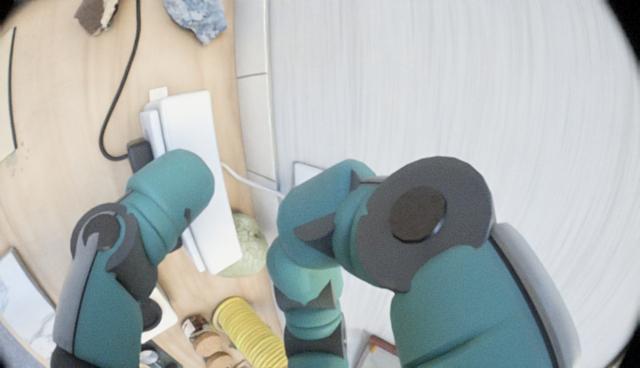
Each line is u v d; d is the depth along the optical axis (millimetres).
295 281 66
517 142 110
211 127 170
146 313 220
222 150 314
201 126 162
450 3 98
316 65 204
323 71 202
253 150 323
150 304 218
